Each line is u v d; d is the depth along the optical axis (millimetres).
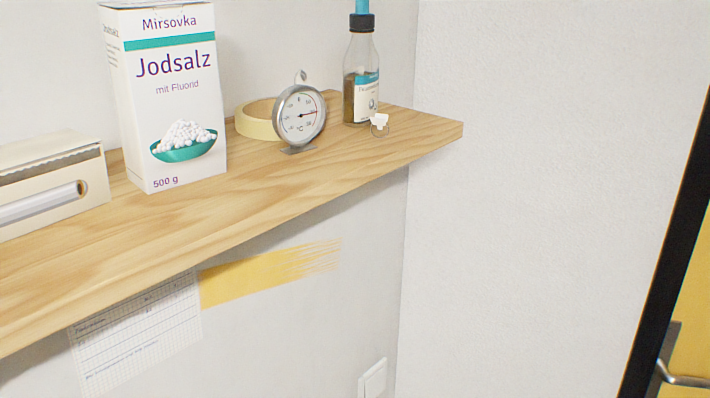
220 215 400
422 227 963
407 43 821
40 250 354
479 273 983
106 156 499
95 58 480
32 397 530
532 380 1065
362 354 996
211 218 396
